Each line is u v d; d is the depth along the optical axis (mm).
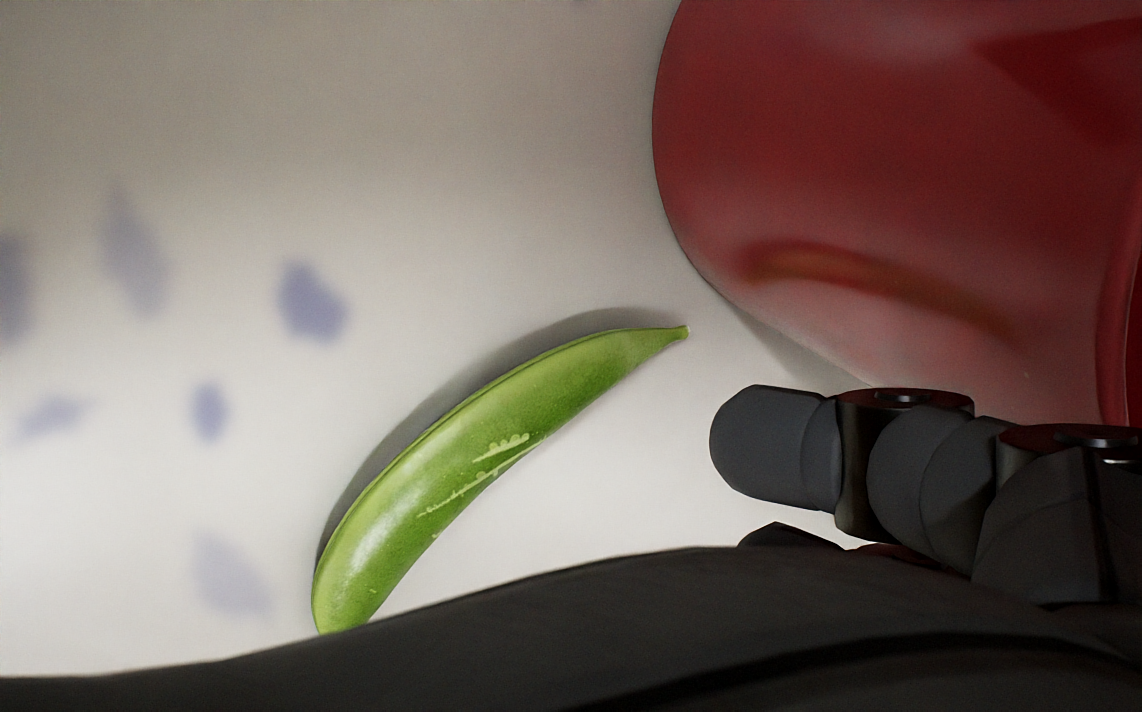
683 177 177
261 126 163
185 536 180
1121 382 105
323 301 175
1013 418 122
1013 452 77
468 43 170
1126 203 99
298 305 174
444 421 181
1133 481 70
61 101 153
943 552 87
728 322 204
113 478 172
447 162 175
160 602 182
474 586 203
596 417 200
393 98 169
